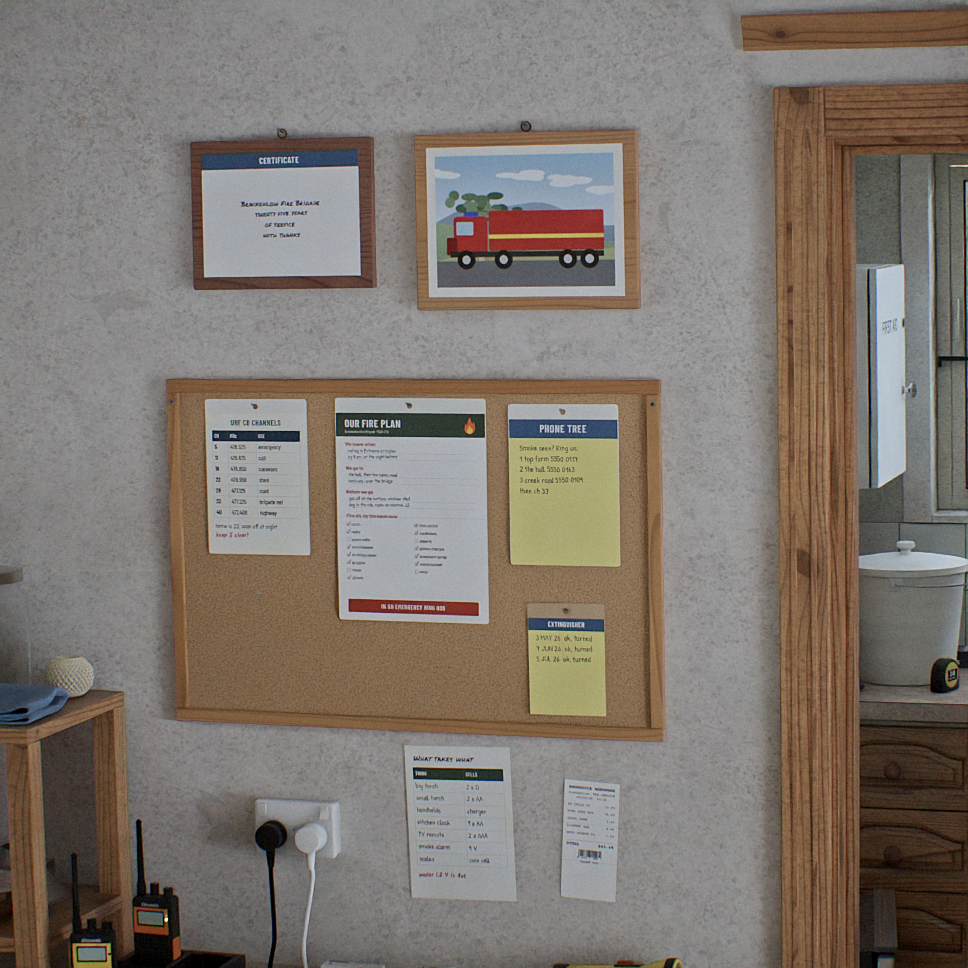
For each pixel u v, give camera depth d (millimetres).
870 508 6190
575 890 3591
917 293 6102
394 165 3584
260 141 3619
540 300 3523
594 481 3526
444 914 3651
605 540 3528
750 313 3459
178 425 3691
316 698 3670
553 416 3536
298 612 3667
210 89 3652
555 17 3503
